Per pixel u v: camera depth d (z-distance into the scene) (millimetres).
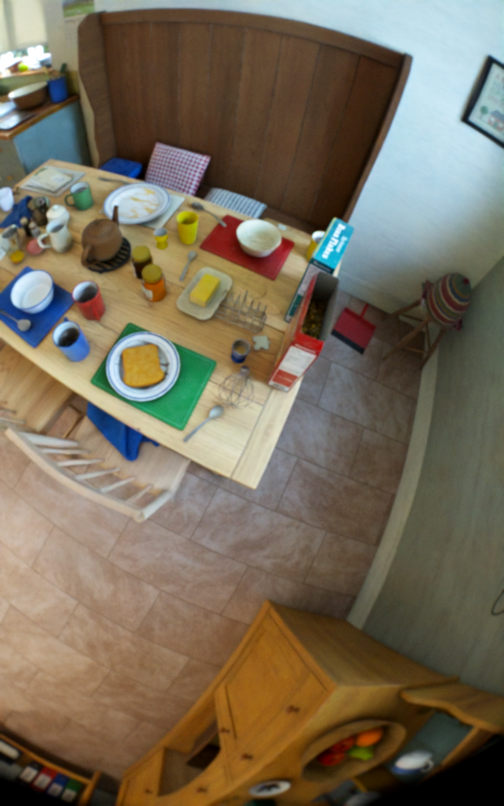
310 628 773
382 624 756
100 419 1027
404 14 633
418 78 829
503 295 1106
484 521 665
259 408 803
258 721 364
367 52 808
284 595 1068
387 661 468
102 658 808
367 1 662
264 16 851
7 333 863
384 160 1217
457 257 1366
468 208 1136
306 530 1247
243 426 776
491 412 933
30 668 668
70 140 1766
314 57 939
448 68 717
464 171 1019
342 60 897
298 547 1202
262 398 818
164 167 1629
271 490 1352
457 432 1116
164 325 915
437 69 750
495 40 483
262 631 864
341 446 1474
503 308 1082
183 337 899
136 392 781
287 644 653
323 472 1402
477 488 801
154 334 867
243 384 836
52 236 966
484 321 1224
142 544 1179
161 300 960
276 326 937
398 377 1693
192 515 1272
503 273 1144
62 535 1150
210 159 1577
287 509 1303
